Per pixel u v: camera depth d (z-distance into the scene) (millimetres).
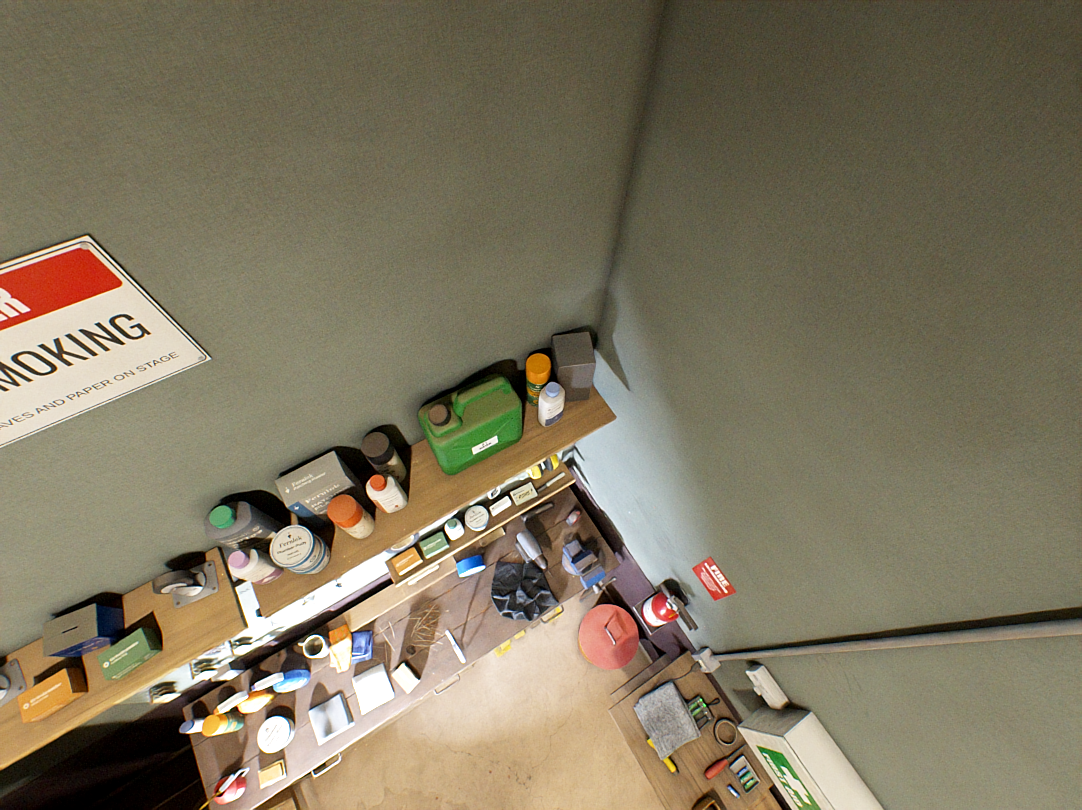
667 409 1354
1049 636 704
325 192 710
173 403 854
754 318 912
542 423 1446
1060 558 641
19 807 1986
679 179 912
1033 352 562
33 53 458
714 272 947
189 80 533
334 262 809
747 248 850
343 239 785
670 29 778
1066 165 469
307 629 2205
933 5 498
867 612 1024
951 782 1046
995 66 480
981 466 675
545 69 745
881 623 1003
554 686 2898
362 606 2203
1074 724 735
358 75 617
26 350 654
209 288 728
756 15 653
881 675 1083
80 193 558
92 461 857
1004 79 478
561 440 1446
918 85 539
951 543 773
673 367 1228
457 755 2734
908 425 742
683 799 1950
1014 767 875
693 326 1082
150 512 1041
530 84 751
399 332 1024
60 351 679
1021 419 605
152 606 1212
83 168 543
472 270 998
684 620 1827
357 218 769
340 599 2149
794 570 1185
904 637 938
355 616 2184
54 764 1848
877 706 1151
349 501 1181
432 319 1048
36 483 830
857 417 816
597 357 1591
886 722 1149
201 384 855
